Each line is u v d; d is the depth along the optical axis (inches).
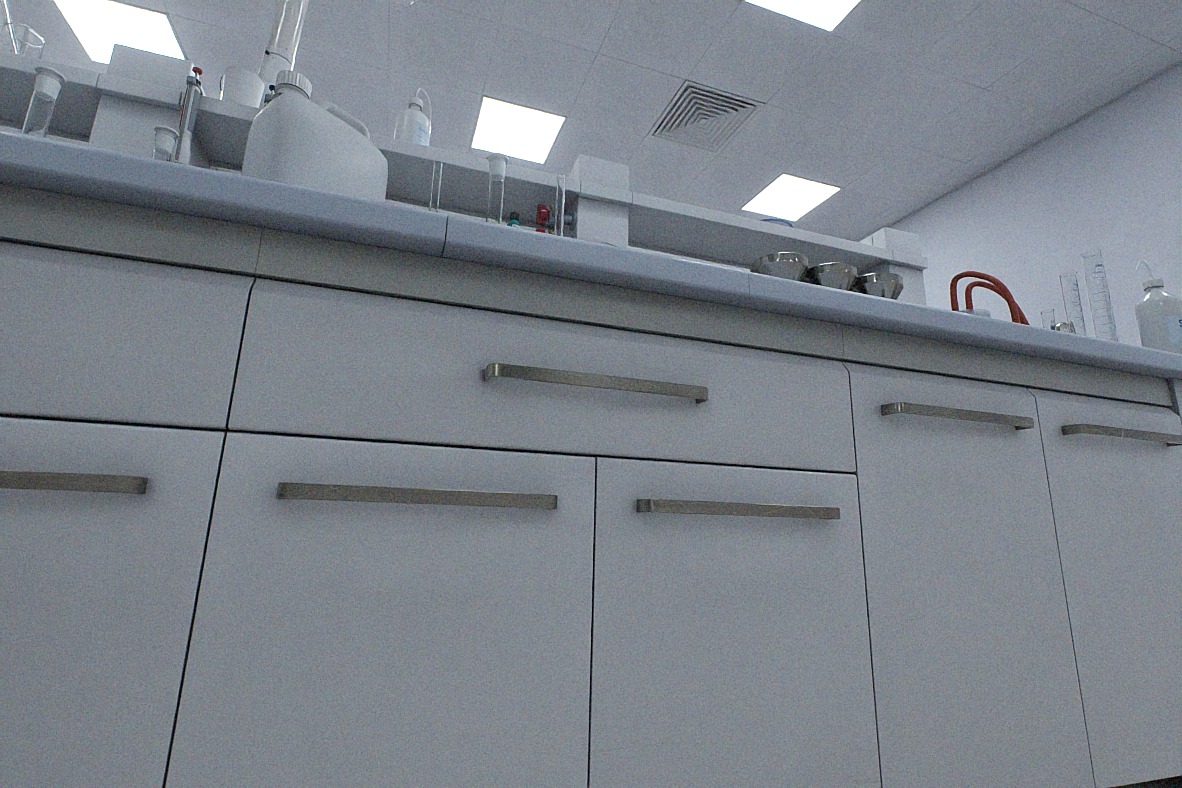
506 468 26.77
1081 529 38.37
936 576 33.60
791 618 29.95
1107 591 37.94
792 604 30.14
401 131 53.58
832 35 129.36
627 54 136.44
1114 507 39.89
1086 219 148.88
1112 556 38.79
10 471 19.88
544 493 27.10
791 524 31.14
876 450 34.11
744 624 29.02
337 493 23.05
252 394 23.97
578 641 26.18
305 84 34.28
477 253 27.74
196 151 50.42
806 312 34.01
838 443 33.31
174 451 22.66
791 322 34.45
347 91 151.38
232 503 22.93
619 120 159.03
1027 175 164.42
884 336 36.66
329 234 26.31
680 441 30.01
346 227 25.62
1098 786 34.25
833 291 33.80
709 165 177.71
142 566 21.57
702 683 27.66
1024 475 37.69
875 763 29.77
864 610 31.51
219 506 22.76
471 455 26.37
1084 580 37.46
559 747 24.98
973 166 174.10
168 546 21.95
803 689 29.33
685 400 30.62
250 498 23.17
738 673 28.37
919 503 34.33
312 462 24.17
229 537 22.66
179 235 24.62
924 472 34.96
